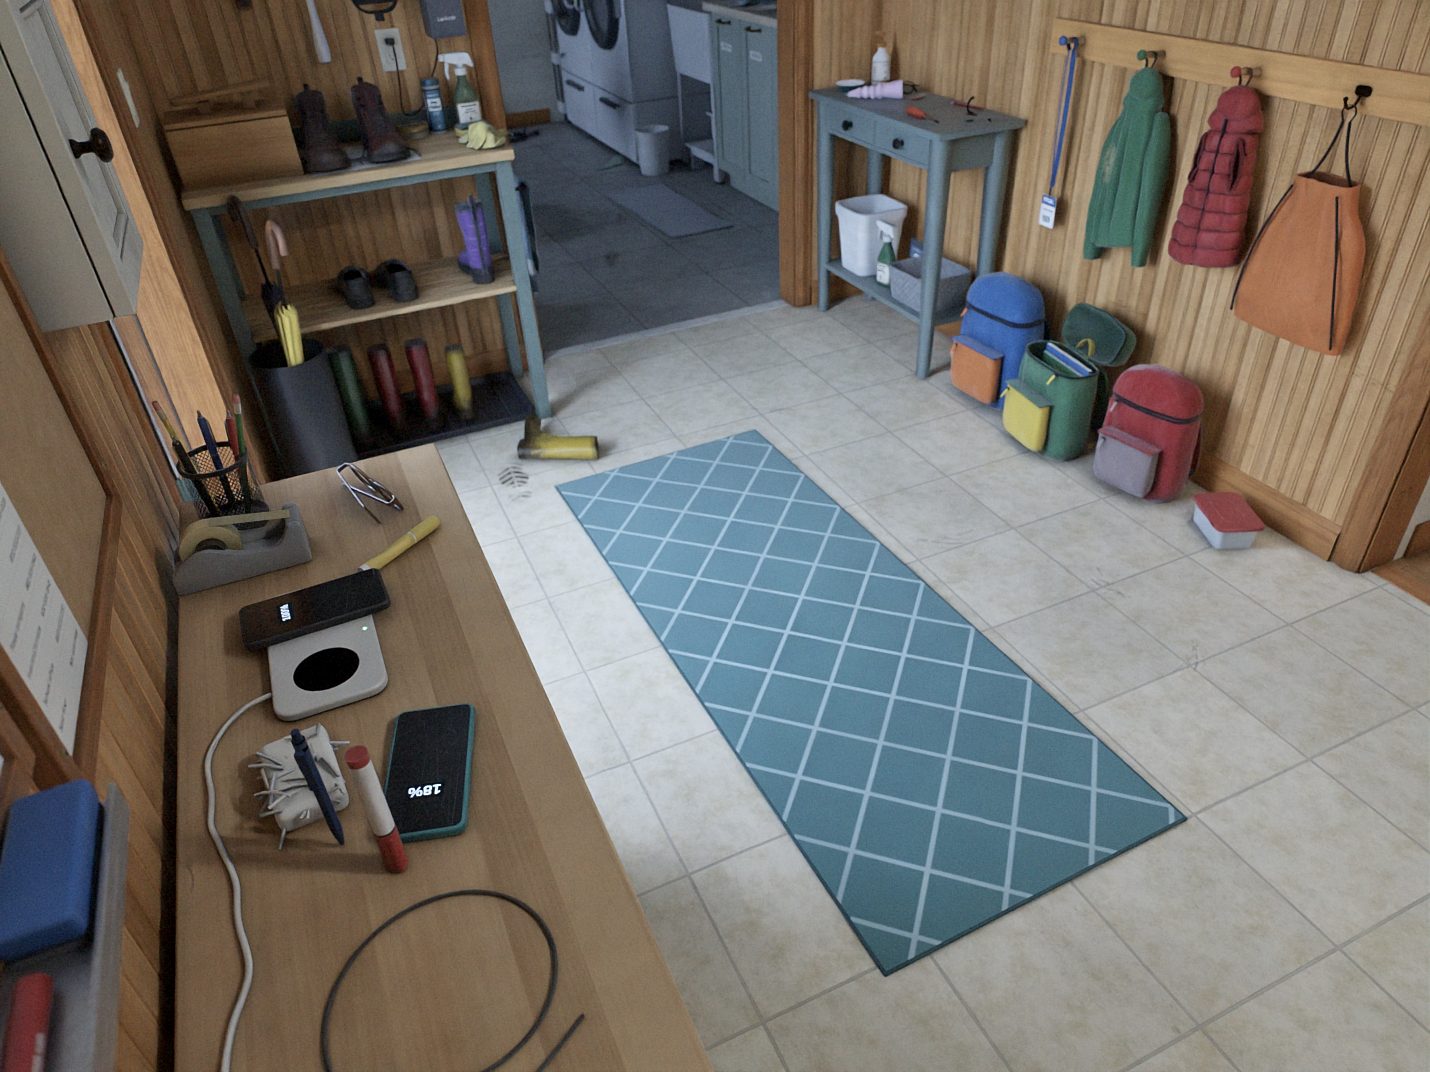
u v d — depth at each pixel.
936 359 3.511
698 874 1.792
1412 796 1.857
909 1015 1.558
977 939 1.660
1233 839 1.798
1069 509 2.696
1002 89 3.066
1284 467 2.507
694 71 5.323
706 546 2.625
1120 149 2.587
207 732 0.950
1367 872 1.729
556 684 2.222
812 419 3.189
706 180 5.563
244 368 3.111
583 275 4.393
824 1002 1.582
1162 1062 1.480
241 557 1.137
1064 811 1.860
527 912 0.771
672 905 1.741
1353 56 2.075
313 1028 0.702
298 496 1.303
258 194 2.573
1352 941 1.624
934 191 3.019
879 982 1.605
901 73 3.514
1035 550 2.550
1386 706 2.047
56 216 0.873
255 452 2.673
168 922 0.818
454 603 1.098
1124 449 2.649
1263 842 1.790
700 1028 1.557
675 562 2.573
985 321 3.088
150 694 0.966
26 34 0.820
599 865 0.803
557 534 2.716
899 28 3.453
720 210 5.087
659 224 4.912
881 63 3.451
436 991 0.720
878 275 3.574
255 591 1.134
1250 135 2.282
